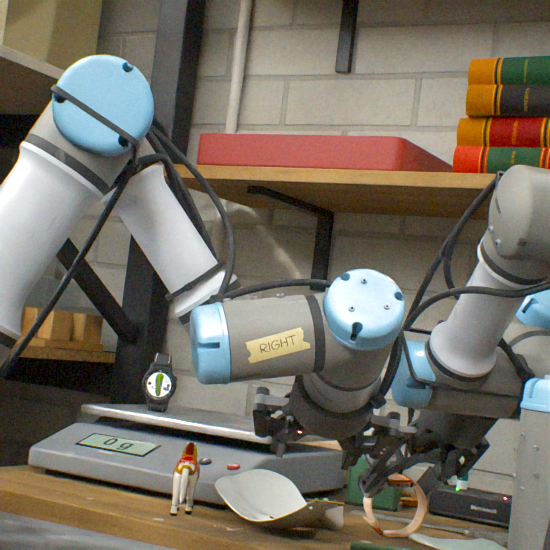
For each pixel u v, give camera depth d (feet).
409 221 5.745
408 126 5.813
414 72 5.834
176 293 3.127
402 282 5.723
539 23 5.535
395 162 4.871
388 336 2.800
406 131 5.815
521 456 2.359
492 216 2.949
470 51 5.695
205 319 2.789
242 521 4.053
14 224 2.722
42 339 5.796
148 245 3.139
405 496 5.122
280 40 6.259
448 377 3.284
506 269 2.973
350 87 6.007
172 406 5.420
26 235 2.728
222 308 2.817
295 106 6.160
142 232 3.132
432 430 3.856
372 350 2.828
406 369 3.342
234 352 2.774
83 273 5.723
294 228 6.070
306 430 3.356
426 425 3.870
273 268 6.103
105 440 4.682
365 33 6.002
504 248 2.910
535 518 2.287
